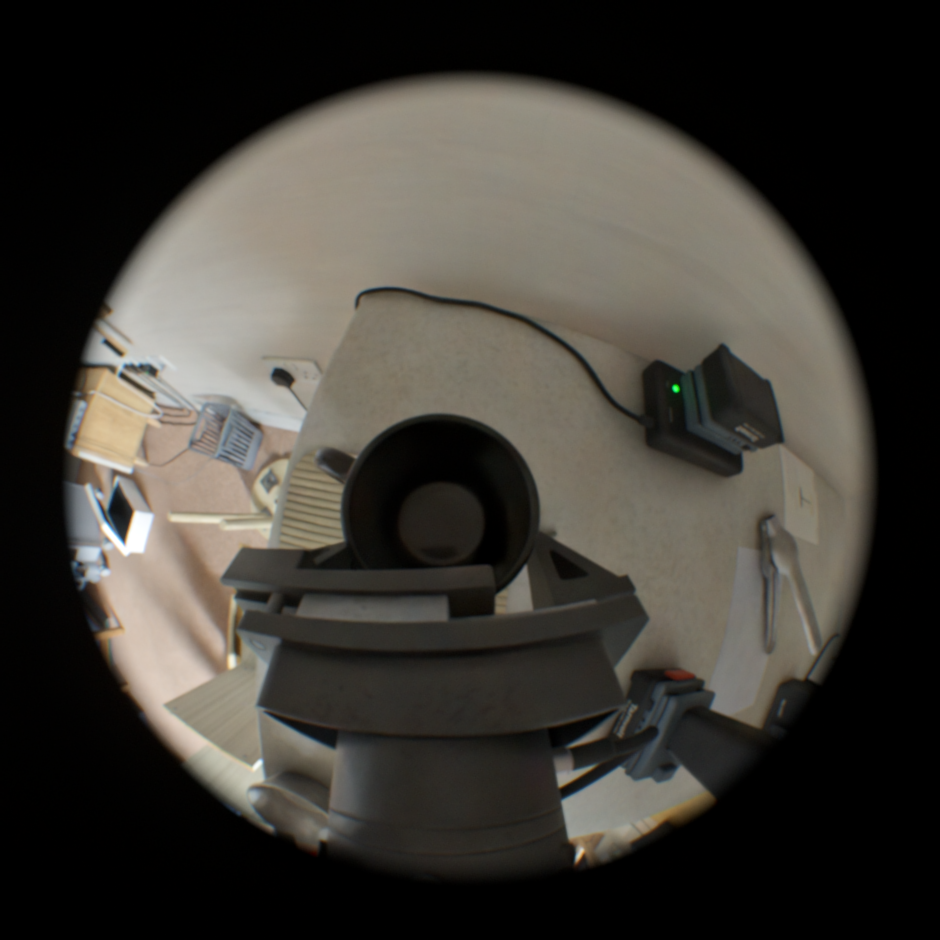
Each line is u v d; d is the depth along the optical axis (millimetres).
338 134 91
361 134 95
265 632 51
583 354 253
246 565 70
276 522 193
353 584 67
